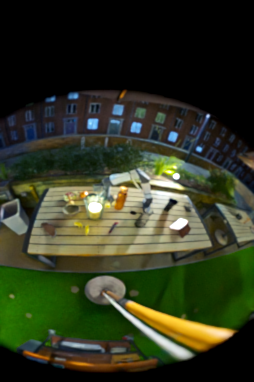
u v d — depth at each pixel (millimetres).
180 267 1529
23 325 774
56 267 1386
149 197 951
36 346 392
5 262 1284
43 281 1254
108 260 1520
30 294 1112
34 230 840
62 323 939
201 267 1553
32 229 847
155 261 1564
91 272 1406
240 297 1104
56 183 1436
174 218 1054
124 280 1394
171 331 92
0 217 1142
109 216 981
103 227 916
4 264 1263
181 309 1132
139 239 889
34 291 1153
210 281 1400
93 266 1455
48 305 1069
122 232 908
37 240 797
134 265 1511
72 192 1027
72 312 1068
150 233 928
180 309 1135
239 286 1280
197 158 4687
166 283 1393
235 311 913
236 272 1479
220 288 1291
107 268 1458
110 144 4463
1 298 947
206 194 1683
